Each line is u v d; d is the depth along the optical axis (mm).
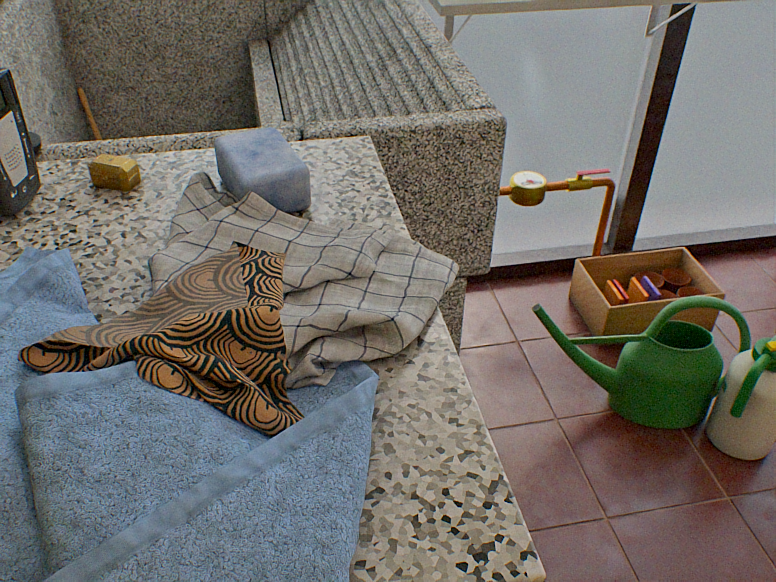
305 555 326
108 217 579
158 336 386
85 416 349
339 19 1239
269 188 561
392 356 459
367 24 1140
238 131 766
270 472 351
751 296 1954
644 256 1904
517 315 1882
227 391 393
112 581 310
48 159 727
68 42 1365
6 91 551
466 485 383
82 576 311
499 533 361
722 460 1524
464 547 355
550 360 1753
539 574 344
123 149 739
